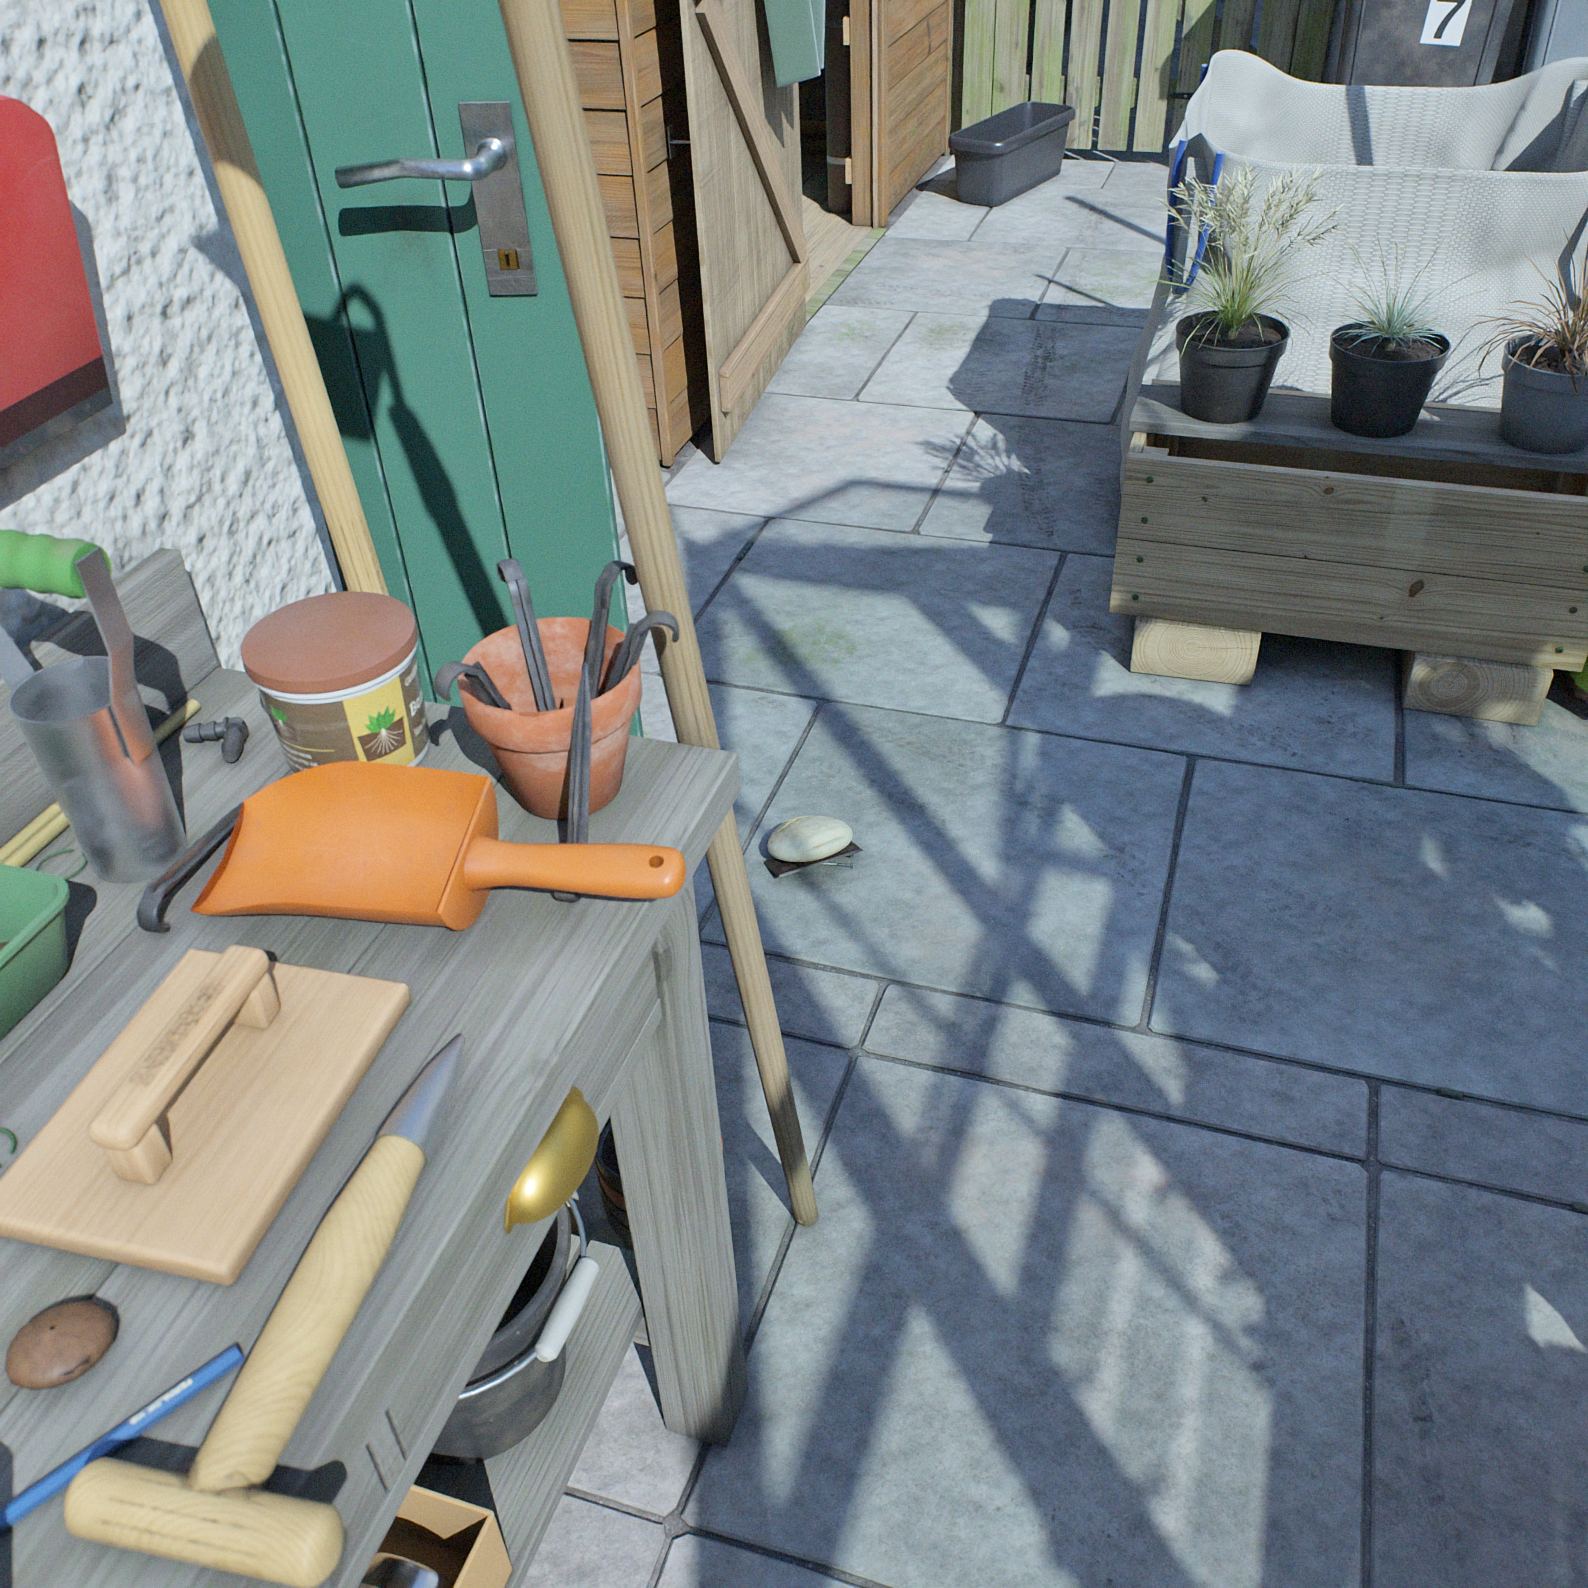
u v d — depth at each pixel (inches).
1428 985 72.98
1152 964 75.22
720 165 113.94
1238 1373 56.98
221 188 36.87
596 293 29.08
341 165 47.55
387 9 44.57
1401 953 74.83
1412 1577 50.78
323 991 31.54
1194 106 108.00
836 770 89.13
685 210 118.91
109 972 33.13
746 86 115.80
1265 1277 60.29
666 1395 54.25
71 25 35.96
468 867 32.88
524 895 34.66
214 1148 28.24
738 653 100.23
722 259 117.27
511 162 46.94
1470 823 82.78
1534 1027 70.51
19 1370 24.51
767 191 127.62
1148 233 168.90
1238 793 85.77
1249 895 78.74
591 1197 64.78
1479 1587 50.43
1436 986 72.91
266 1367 23.83
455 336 50.86
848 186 177.14
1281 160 117.08
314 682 35.56
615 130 108.28
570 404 52.11
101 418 38.97
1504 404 85.21
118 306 38.89
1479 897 77.91
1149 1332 58.52
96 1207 27.25
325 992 31.51
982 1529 52.61
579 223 27.95
